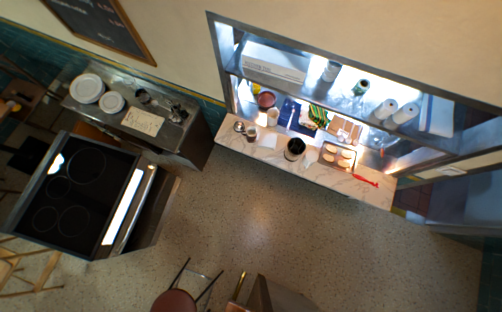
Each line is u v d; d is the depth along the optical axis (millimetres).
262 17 722
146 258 2175
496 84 624
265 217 2287
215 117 1732
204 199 2336
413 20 557
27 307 2060
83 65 1852
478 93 669
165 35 1018
